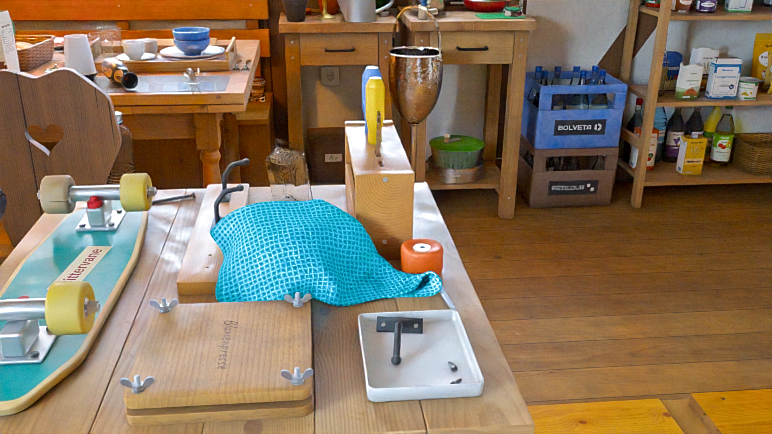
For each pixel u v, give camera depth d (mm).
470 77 3308
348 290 949
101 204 1104
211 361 760
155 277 997
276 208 979
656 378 2090
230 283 928
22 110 1669
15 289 941
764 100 3131
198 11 3042
